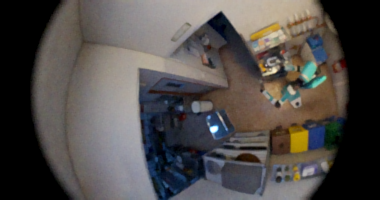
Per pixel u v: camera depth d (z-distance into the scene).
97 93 0.607
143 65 1.017
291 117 1.300
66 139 0.287
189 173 2.336
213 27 1.968
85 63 0.539
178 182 1.936
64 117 0.320
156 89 2.137
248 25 0.765
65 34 0.199
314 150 0.528
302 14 0.314
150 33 0.794
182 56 1.550
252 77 2.104
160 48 1.060
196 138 3.492
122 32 0.664
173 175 2.309
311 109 0.925
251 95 2.117
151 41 0.909
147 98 2.570
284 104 1.464
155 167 4.747
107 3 0.327
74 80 0.446
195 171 2.264
